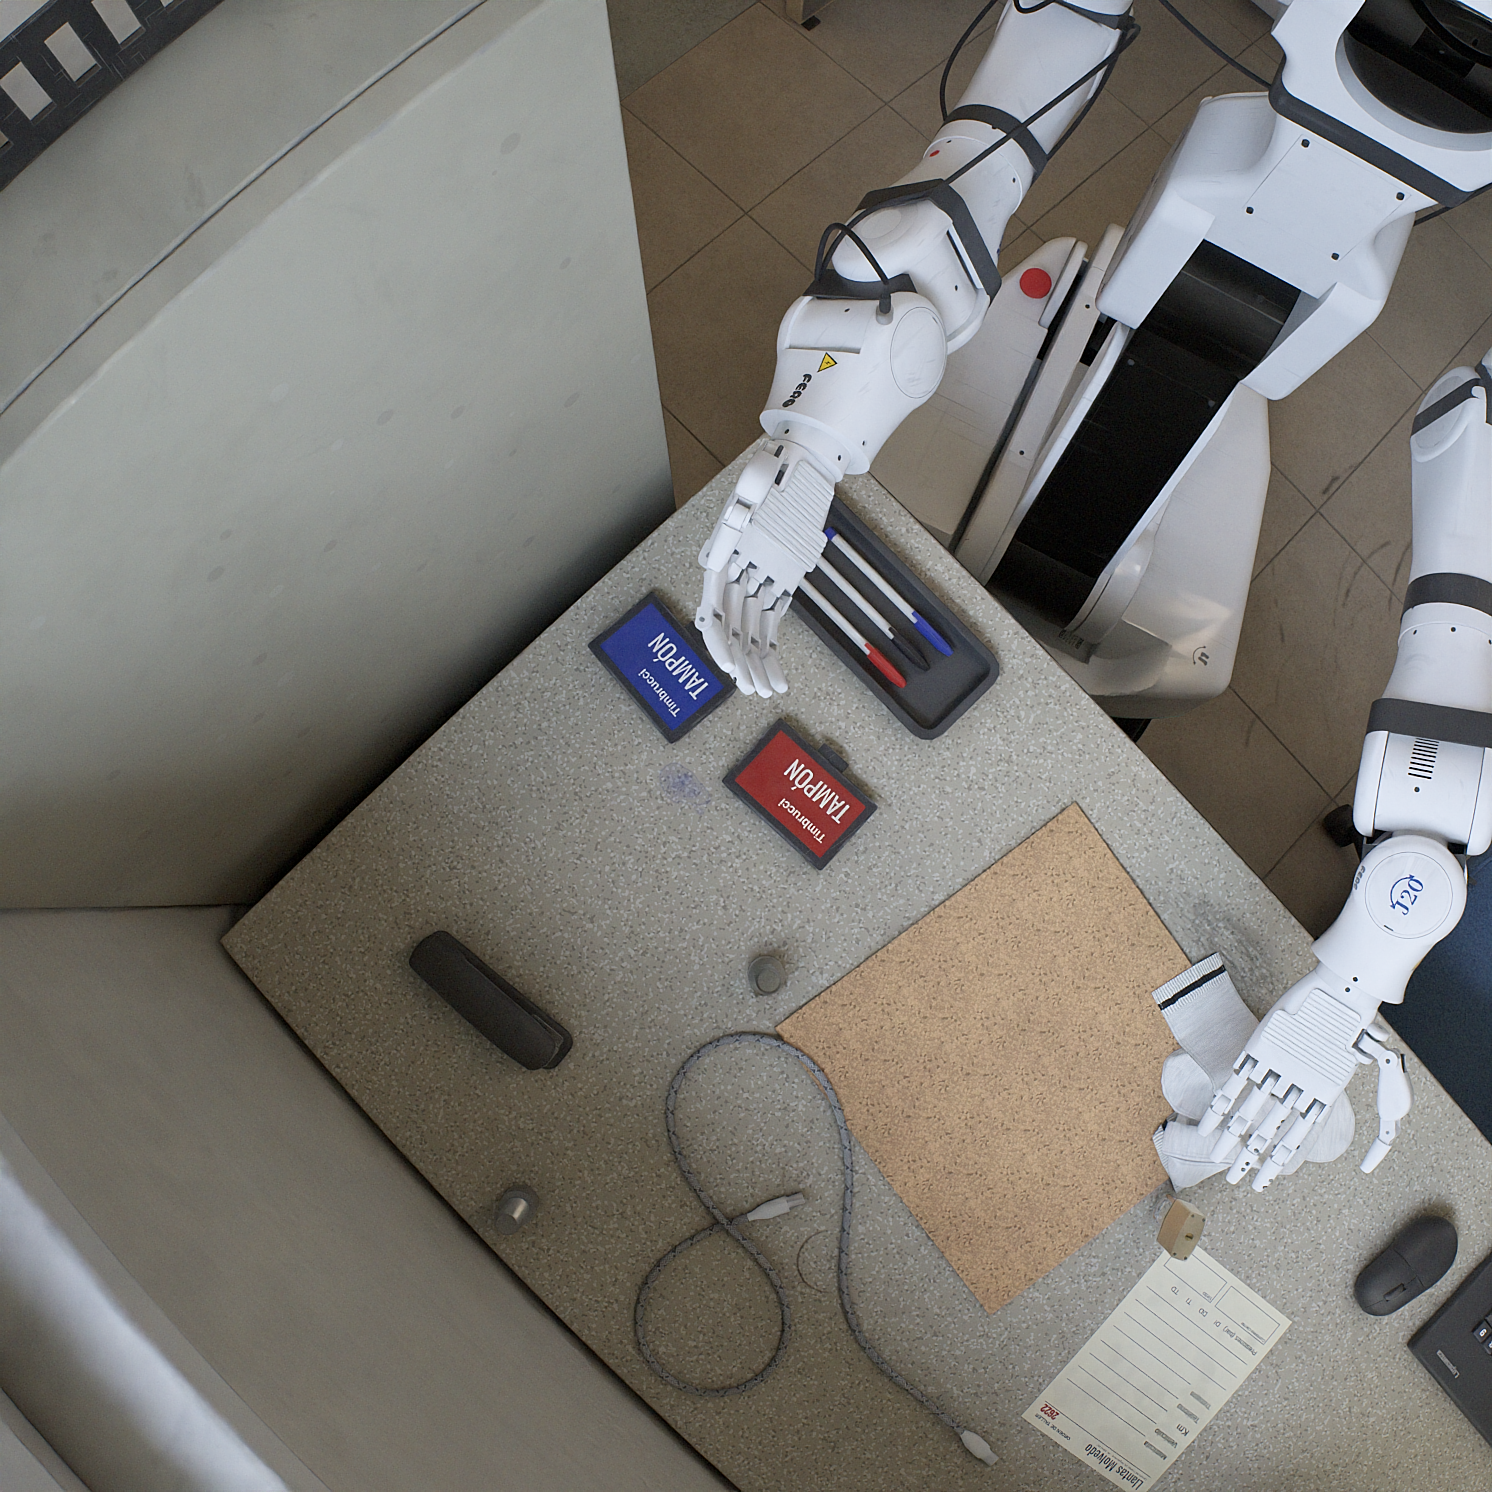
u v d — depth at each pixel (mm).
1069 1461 896
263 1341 578
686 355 1792
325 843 958
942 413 1387
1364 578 1757
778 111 1850
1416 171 644
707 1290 915
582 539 1004
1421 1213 923
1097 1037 939
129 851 766
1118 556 1248
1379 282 794
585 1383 871
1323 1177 928
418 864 957
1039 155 791
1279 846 1703
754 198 1828
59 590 486
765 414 751
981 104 784
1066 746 973
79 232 410
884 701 958
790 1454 897
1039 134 791
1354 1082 938
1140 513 1178
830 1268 918
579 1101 934
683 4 1878
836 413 720
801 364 745
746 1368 907
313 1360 603
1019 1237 918
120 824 722
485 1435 684
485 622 982
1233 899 958
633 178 1831
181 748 711
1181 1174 900
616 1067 938
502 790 965
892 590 975
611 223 609
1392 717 740
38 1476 388
